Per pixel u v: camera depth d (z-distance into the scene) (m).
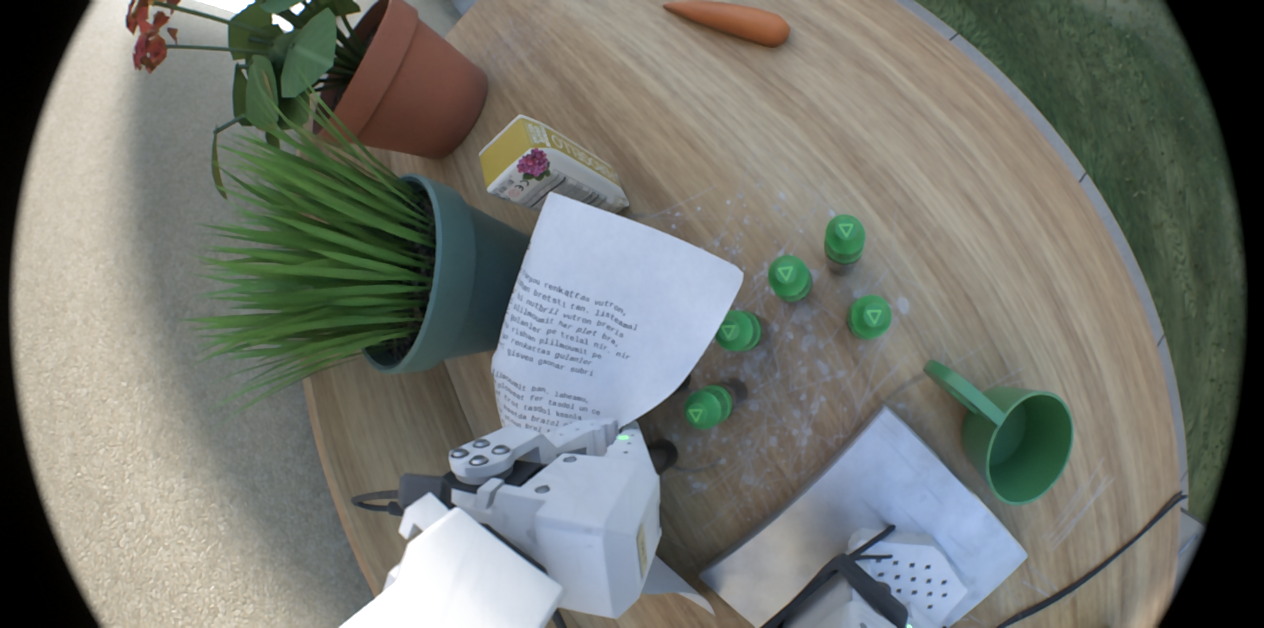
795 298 0.175
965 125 0.165
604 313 0.179
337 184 0.149
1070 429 0.091
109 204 0.112
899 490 0.165
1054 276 0.134
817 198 0.215
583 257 0.170
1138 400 0.083
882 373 0.190
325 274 0.138
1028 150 0.141
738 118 0.242
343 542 0.219
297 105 0.218
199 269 0.214
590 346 0.186
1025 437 0.134
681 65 0.265
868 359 0.195
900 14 0.181
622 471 0.111
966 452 0.150
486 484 0.104
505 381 0.187
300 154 0.335
